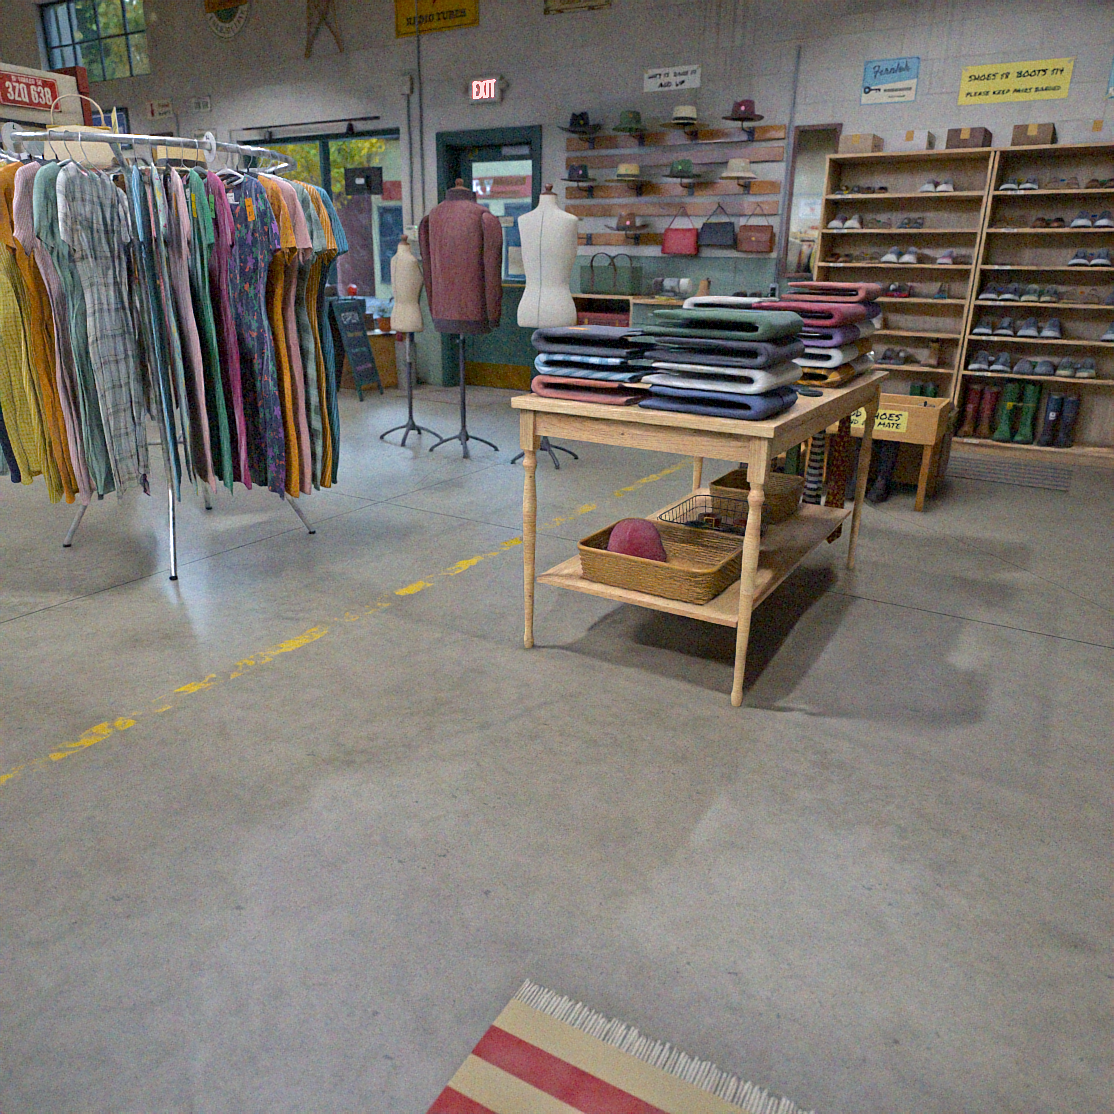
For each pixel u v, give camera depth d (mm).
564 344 2369
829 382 2684
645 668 2527
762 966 1455
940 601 3086
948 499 4477
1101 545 3762
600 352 2258
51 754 2033
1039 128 4992
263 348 2966
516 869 1677
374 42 7563
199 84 8775
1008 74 5278
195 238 2746
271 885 1621
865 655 2640
